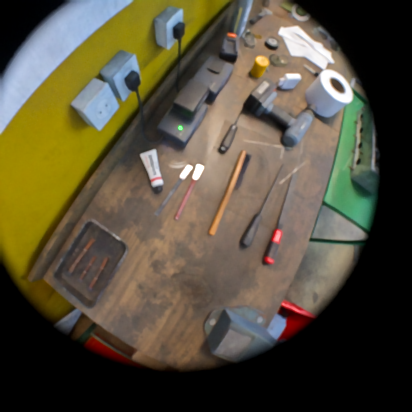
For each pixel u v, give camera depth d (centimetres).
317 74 69.0
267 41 73.1
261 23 80.4
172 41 49.2
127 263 49.9
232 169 58.1
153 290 47.8
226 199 52.4
